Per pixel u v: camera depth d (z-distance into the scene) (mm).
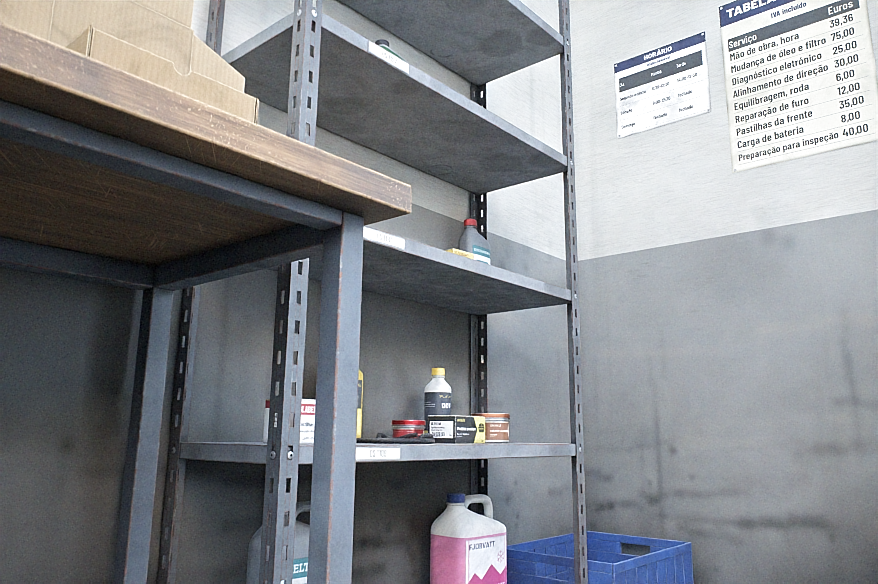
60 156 747
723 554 2045
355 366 896
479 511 1953
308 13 1241
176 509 1290
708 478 2109
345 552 844
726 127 2255
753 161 2178
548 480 2262
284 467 1078
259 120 1562
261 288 1507
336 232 916
